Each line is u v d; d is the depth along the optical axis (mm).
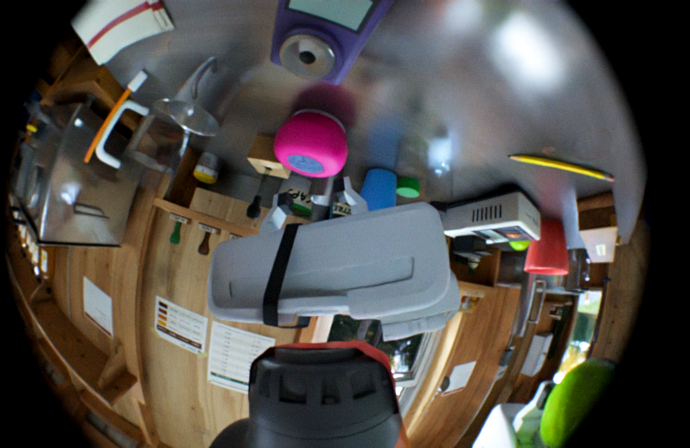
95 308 306
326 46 81
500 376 773
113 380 216
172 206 315
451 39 72
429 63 98
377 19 63
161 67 123
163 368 428
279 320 137
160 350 440
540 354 622
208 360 483
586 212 102
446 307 106
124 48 74
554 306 685
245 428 85
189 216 323
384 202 264
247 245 156
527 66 54
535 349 688
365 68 123
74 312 255
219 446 61
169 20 66
